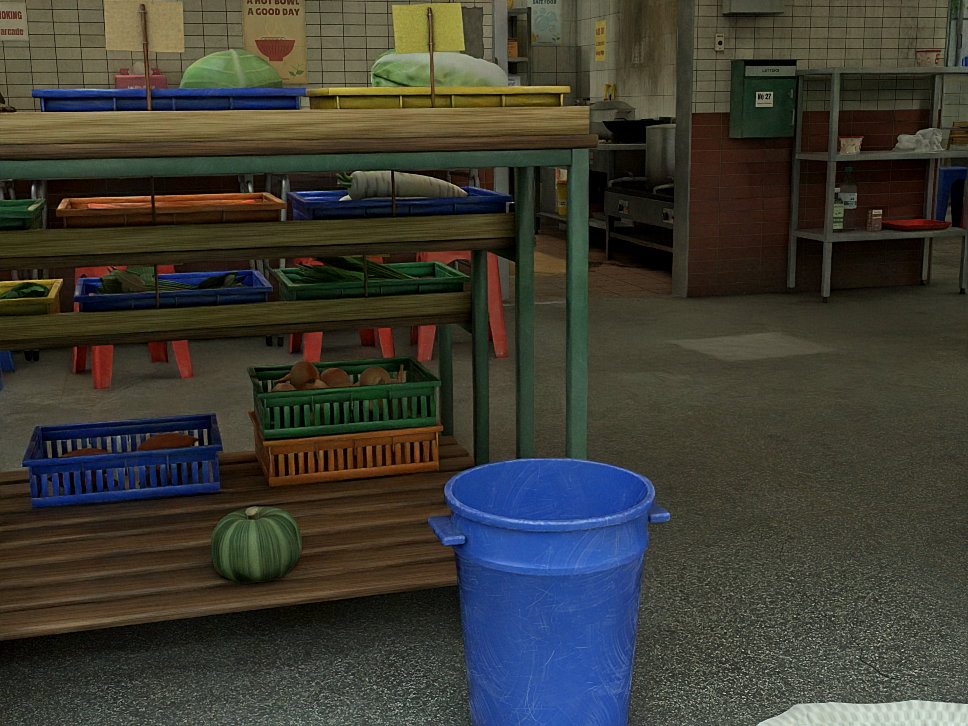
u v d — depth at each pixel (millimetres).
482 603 1765
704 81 5798
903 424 3607
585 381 2064
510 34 9545
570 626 1729
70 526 2384
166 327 2488
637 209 6969
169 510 2478
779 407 3823
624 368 4411
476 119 1924
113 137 1780
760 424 3624
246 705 1957
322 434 2628
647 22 8366
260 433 2649
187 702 1969
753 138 5927
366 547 2275
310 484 2658
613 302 5879
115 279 2566
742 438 3475
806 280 6164
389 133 1890
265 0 5171
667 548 2623
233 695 1990
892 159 5747
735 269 6041
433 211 2297
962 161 10647
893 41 6033
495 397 3996
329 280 2658
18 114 1739
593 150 7682
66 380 4320
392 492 2603
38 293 2540
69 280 5180
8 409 3911
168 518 2423
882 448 3360
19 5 4915
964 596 2355
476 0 5423
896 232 5868
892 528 2732
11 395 4103
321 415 2665
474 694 1840
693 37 5735
